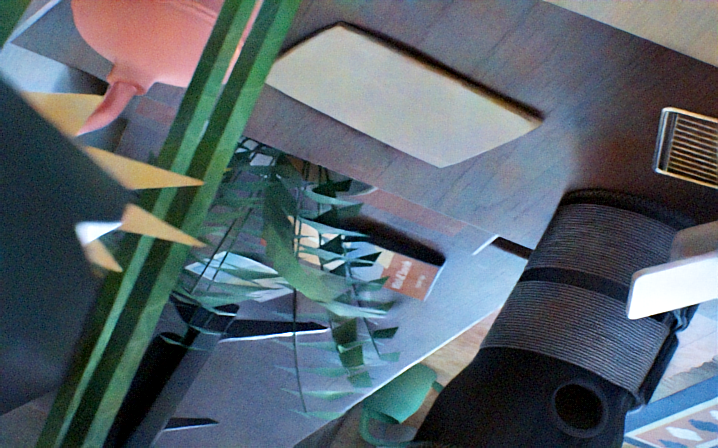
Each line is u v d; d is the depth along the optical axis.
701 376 3.580
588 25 0.817
